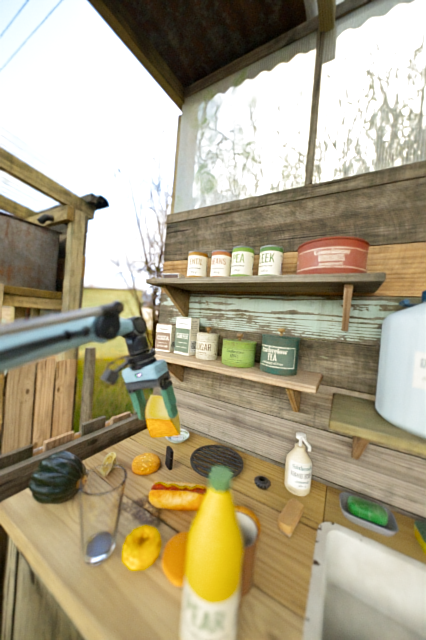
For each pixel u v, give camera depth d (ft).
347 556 1.754
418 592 1.545
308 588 1.391
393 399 1.586
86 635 1.181
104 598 1.263
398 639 1.489
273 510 1.952
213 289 2.889
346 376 2.281
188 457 2.592
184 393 3.286
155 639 1.120
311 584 1.408
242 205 2.908
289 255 2.604
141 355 1.640
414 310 1.579
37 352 1.065
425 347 1.432
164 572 1.383
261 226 2.779
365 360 2.205
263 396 2.706
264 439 2.683
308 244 1.974
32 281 4.617
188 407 3.243
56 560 1.432
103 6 2.346
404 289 2.080
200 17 2.678
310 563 1.539
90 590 1.294
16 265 4.376
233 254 2.466
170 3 2.549
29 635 1.670
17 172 4.026
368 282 1.735
